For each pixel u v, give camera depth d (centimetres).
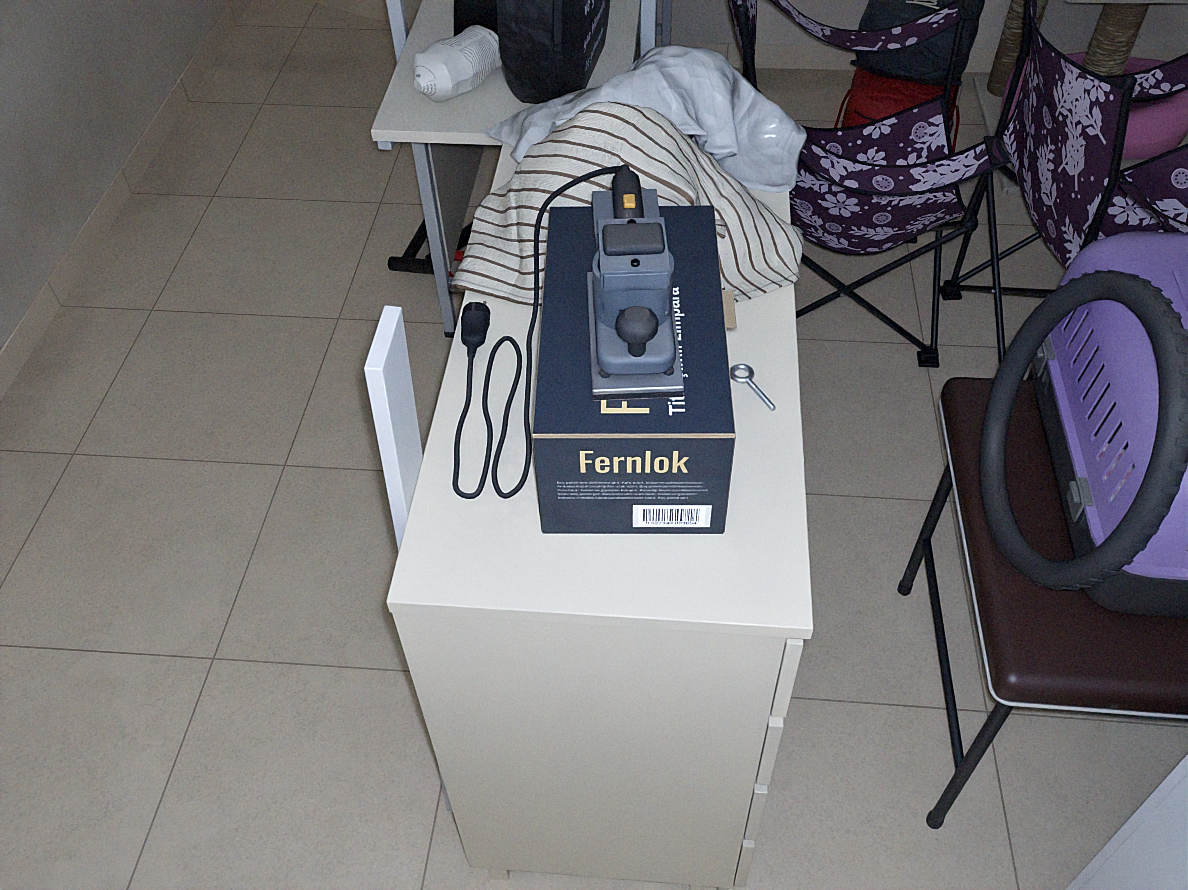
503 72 190.3
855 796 182.0
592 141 133.1
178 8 325.4
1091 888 136.2
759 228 142.1
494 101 184.0
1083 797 181.2
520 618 111.1
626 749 133.7
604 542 115.3
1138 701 134.1
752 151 161.9
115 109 292.5
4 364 249.4
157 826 181.3
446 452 124.4
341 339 260.4
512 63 170.3
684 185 132.4
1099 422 134.5
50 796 185.3
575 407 106.2
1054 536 148.8
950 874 173.2
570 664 118.7
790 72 337.9
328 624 206.7
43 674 201.0
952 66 246.0
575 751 135.4
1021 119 223.9
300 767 187.6
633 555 114.1
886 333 257.7
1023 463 157.6
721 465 106.9
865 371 249.3
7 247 249.1
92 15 279.7
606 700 124.4
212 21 348.4
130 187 301.3
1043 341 148.2
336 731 191.9
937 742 188.1
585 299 116.9
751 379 130.6
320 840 179.0
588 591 111.2
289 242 286.1
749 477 120.9
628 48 194.9
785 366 132.6
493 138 168.1
